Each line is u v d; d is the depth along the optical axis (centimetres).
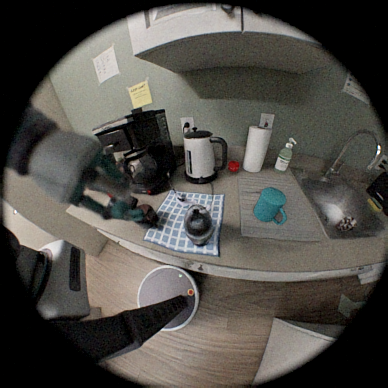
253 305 70.7
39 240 74.9
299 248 26.0
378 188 27.4
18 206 32.4
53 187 5.1
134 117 26.8
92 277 88.6
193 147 40.5
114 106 52.4
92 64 30.0
